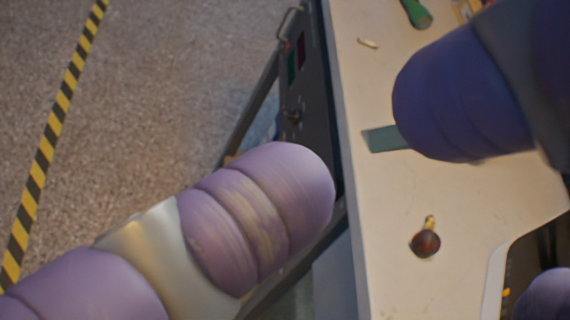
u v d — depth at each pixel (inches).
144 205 56.77
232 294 2.79
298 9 39.74
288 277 31.19
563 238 19.92
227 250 2.70
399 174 25.36
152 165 60.47
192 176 62.00
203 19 81.33
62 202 52.51
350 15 32.99
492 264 23.64
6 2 65.86
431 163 27.01
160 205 2.63
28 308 2.00
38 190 51.99
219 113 70.18
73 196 53.52
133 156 60.07
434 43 2.65
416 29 35.86
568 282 2.86
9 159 52.50
